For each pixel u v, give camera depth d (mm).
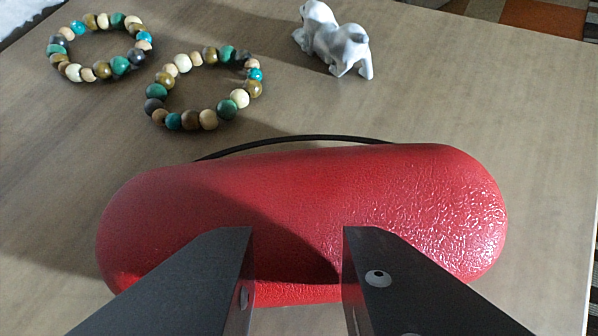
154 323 69
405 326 68
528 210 163
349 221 124
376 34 235
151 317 71
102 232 134
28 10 266
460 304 75
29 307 157
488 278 149
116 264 127
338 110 203
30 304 158
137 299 77
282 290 122
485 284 148
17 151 205
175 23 257
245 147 161
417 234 122
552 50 215
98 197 184
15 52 253
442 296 77
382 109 201
